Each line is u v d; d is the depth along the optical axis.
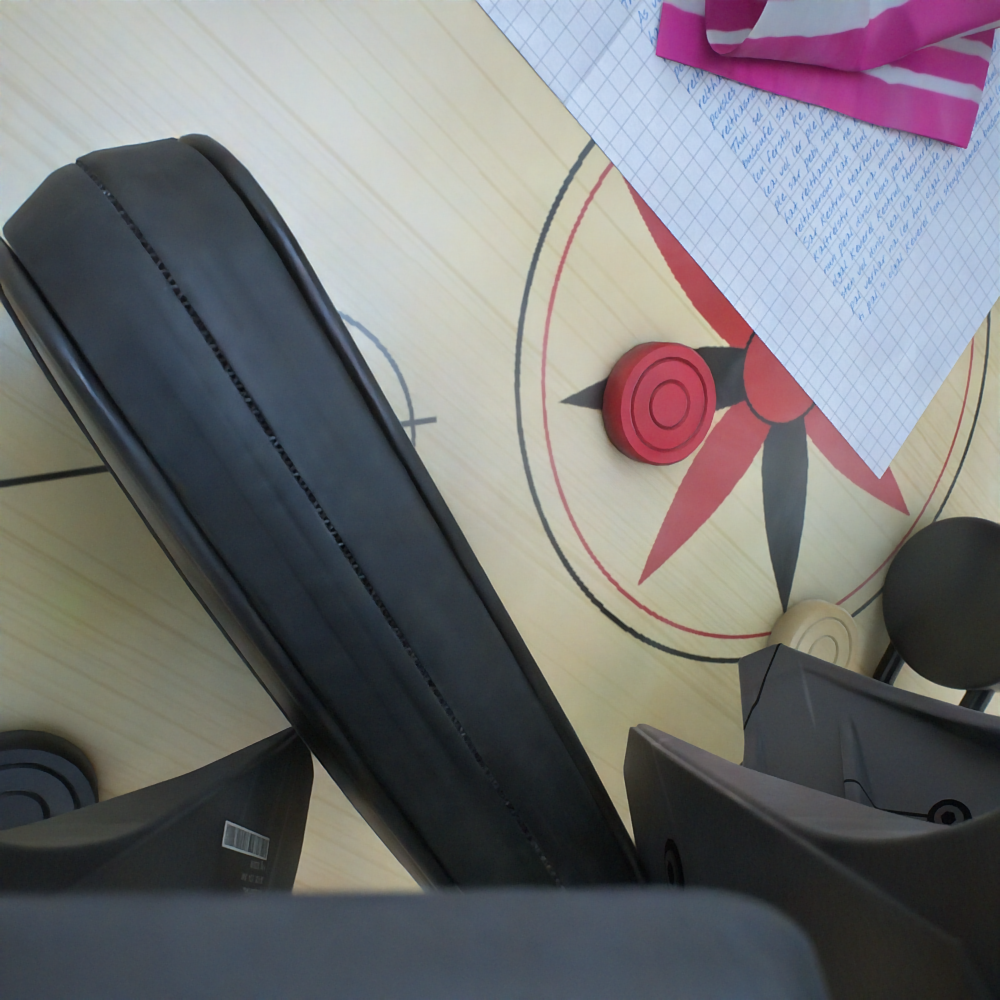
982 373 0.281
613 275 0.216
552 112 0.201
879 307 0.256
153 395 0.085
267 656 0.096
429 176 0.192
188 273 0.083
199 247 0.084
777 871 0.079
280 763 0.120
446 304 0.199
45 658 0.176
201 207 0.085
